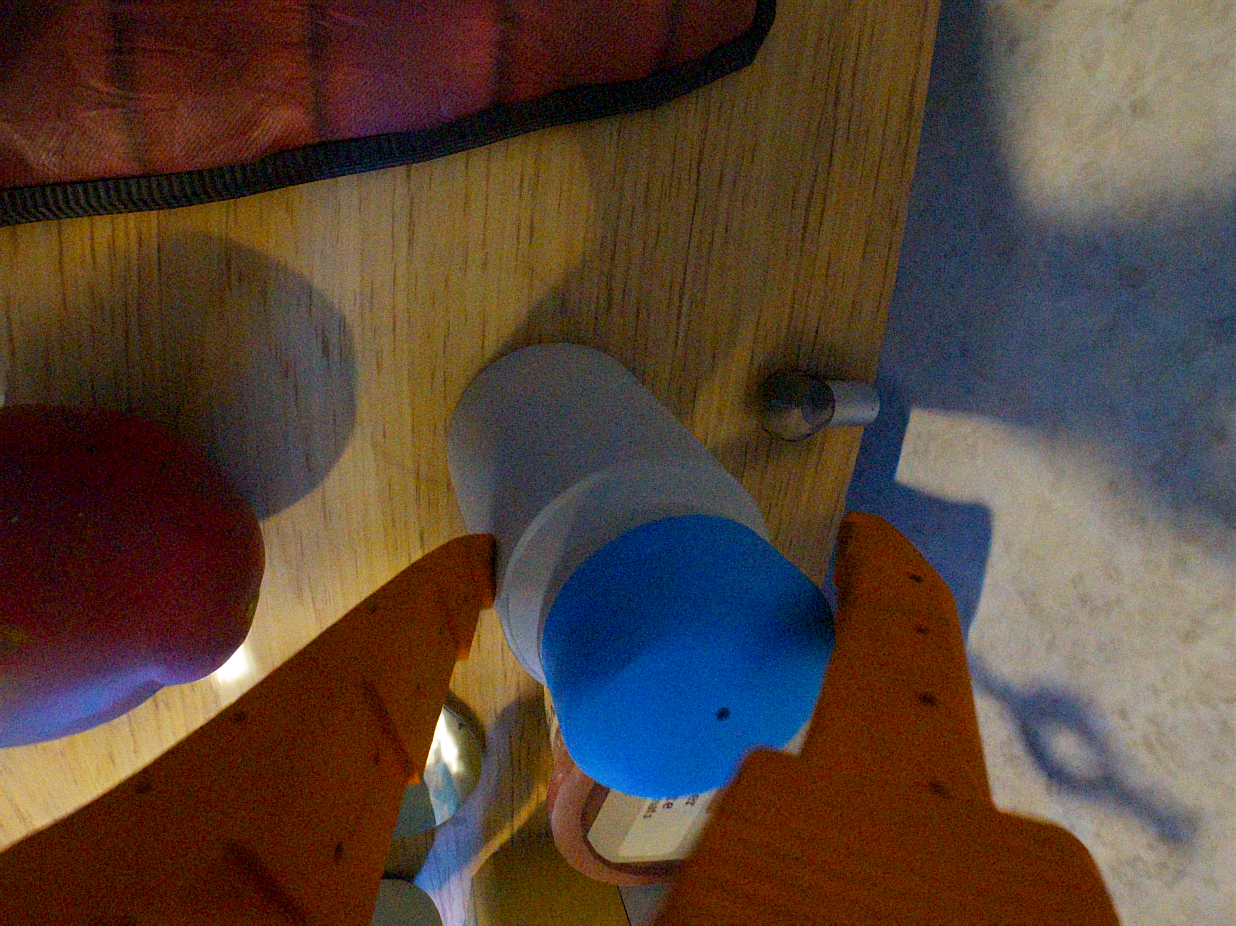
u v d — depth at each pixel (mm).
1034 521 157
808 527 203
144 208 105
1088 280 139
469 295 142
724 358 170
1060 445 149
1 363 109
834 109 153
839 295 175
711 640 60
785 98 148
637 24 114
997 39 159
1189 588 113
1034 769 149
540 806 212
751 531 75
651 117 140
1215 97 103
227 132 101
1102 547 136
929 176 194
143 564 87
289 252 124
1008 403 167
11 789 141
